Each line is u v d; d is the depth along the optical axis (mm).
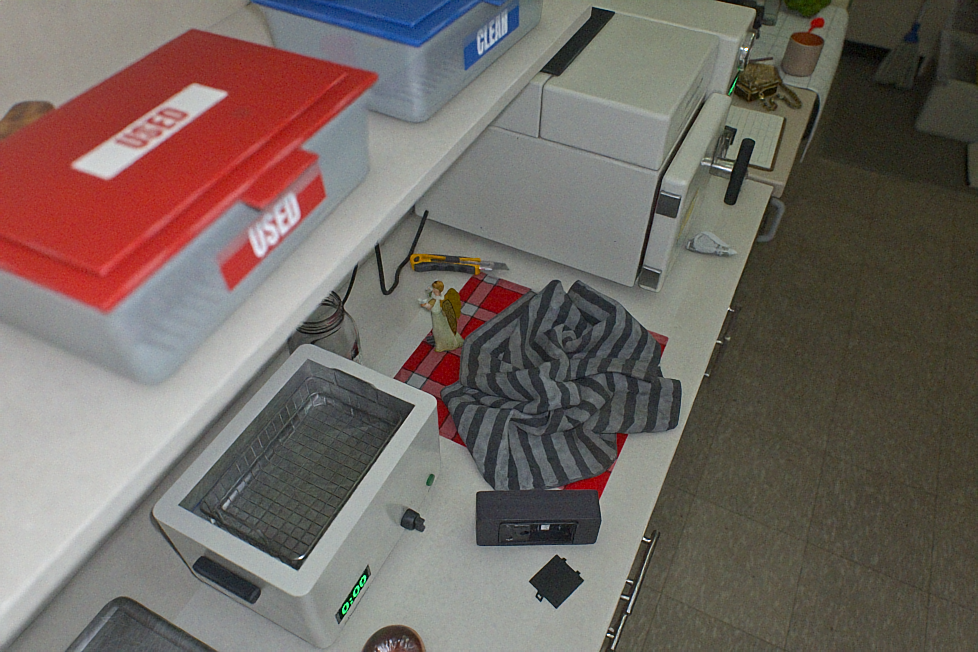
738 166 1196
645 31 1123
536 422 976
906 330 2377
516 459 953
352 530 724
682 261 1255
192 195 407
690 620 1705
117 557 865
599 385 1008
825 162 3057
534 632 812
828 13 1949
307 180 486
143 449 393
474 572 860
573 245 1174
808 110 1601
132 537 883
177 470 950
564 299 1115
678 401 1026
